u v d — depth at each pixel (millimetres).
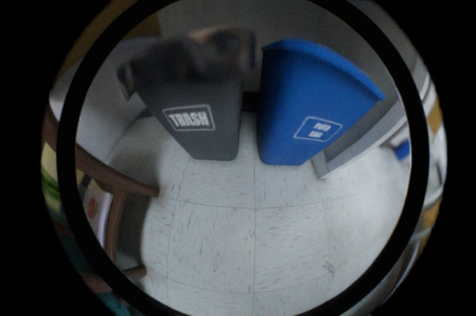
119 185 139
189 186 326
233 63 92
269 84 214
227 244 229
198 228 249
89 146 207
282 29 251
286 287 139
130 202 251
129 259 118
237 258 205
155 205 268
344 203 288
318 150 270
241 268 187
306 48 66
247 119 561
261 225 266
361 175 364
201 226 254
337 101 118
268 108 242
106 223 88
